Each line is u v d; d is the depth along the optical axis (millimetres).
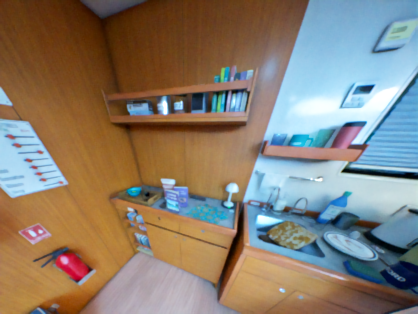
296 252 596
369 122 575
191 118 677
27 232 657
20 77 535
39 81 584
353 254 568
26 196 627
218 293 1204
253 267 643
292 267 540
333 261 557
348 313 565
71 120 720
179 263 1259
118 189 1125
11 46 500
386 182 659
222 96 611
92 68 755
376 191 693
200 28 614
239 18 555
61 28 608
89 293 1092
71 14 628
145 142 1090
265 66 601
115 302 1111
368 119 571
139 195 1129
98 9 686
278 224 871
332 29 487
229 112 599
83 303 1060
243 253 611
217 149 893
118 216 1195
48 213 720
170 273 1365
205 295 1185
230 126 788
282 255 577
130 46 760
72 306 977
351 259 570
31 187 632
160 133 992
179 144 981
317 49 523
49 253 766
